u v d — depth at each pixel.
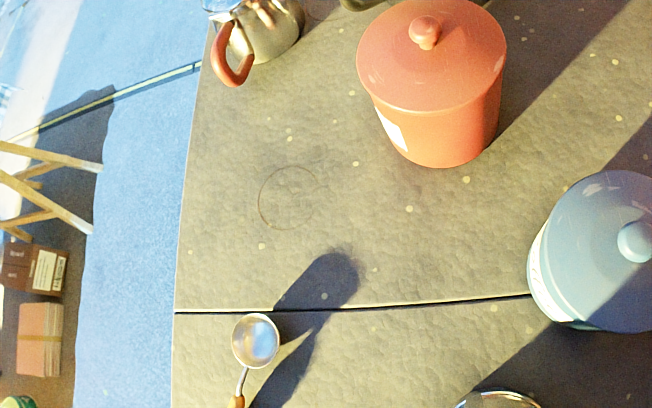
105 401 1.367
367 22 0.458
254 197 0.434
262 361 0.365
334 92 0.441
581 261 0.217
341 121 0.426
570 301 0.216
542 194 0.335
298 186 0.420
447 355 0.323
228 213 0.440
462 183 0.363
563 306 0.235
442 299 0.339
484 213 0.348
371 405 0.330
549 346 0.297
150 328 1.390
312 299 0.378
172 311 1.378
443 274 0.345
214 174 0.463
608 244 0.213
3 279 1.519
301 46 0.480
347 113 0.427
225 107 0.490
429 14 0.293
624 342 0.276
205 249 0.436
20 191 1.317
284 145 0.441
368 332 0.351
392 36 0.297
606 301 0.206
